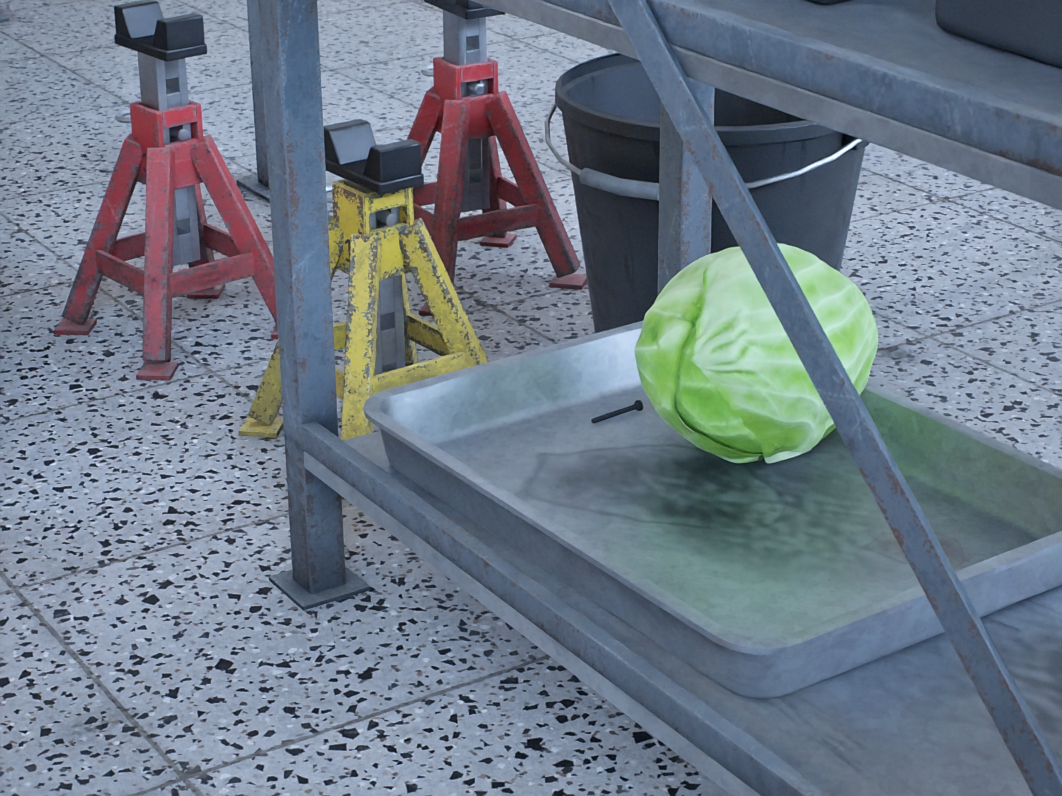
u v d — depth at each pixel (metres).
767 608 1.298
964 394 1.905
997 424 1.845
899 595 1.225
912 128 0.906
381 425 1.453
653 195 1.797
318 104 1.437
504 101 2.110
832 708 1.199
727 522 1.405
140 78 1.963
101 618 1.546
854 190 1.898
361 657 1.492
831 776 1.136
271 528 1.676
